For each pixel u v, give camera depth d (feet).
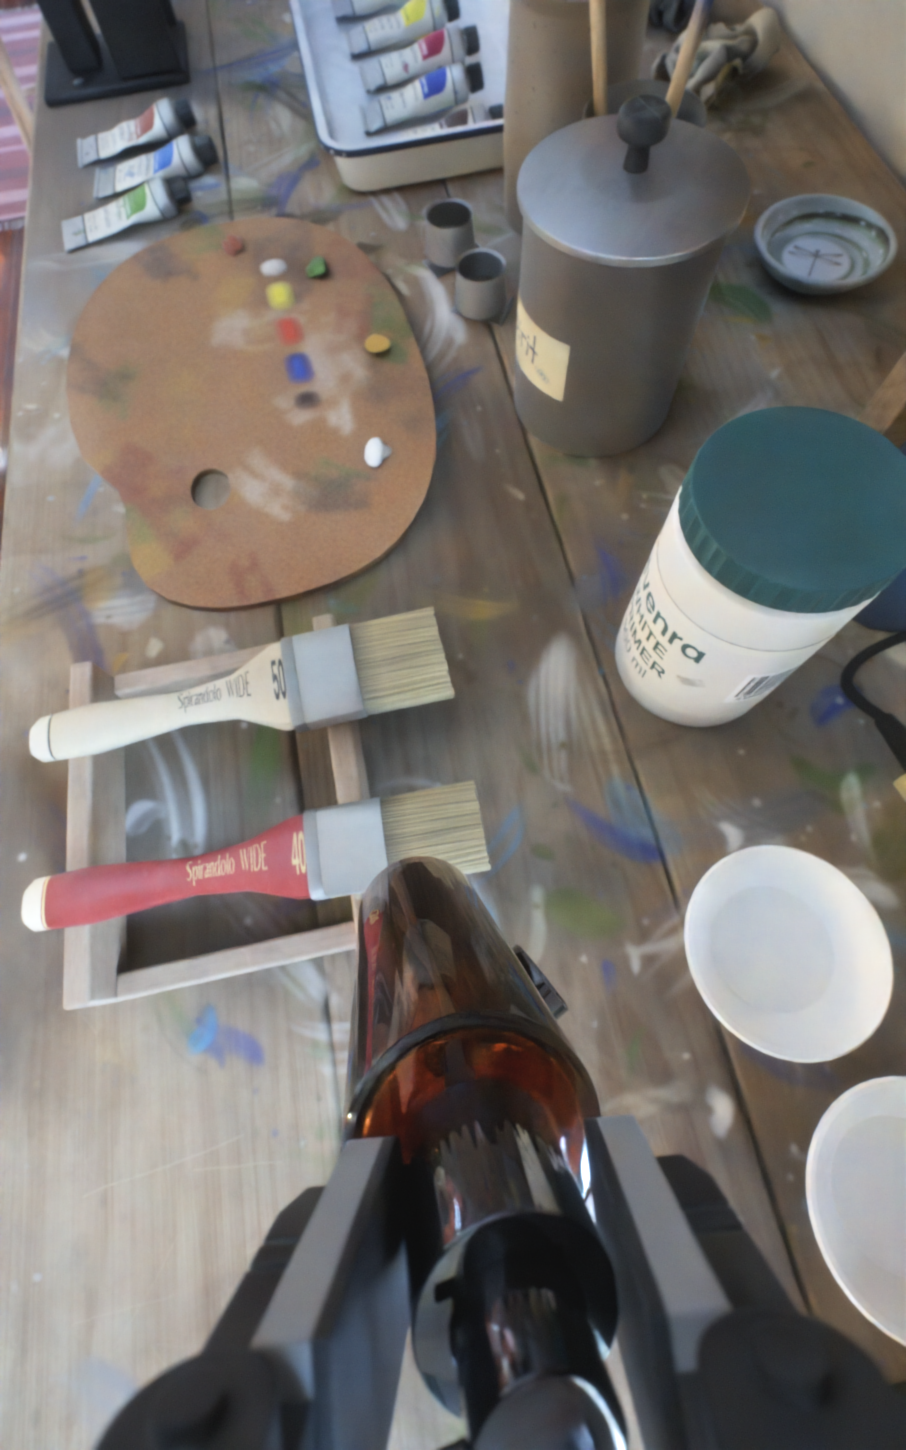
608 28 1.151
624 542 1.200
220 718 0.968
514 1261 0.210
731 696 0.919
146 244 1.582
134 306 1.478
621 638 1.051
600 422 1.184
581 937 0.948
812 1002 0.889
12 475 1.327
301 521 1.232
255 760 1.072
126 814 1.047
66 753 0.950
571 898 0.969
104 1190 0.858
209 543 1.222
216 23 1.961
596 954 0.941
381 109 1.676
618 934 0.947
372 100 1.760
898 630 1.092
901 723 0.993
